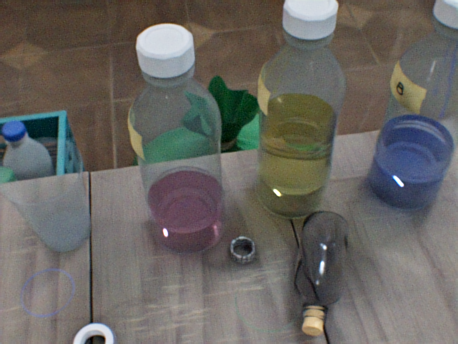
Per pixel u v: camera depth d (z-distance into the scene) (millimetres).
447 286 463
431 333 437
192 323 447
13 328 448
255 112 863
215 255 488
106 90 1773
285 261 482
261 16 2012
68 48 1917
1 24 2018
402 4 2039
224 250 491
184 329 444
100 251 493
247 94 848
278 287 466
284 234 500
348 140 572
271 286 467
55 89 1781
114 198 531
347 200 523
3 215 521
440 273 471
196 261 484
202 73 1815
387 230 500
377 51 1867
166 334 442
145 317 452
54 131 1097
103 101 1740
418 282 466
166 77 350
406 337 435
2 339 442
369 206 518
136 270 480
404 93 421
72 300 463
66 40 1947
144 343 437
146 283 472
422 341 433
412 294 459
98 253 492
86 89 1778
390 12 2010
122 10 2057
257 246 493
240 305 456
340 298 458
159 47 345
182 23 1996
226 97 880
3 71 1845
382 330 440
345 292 462
